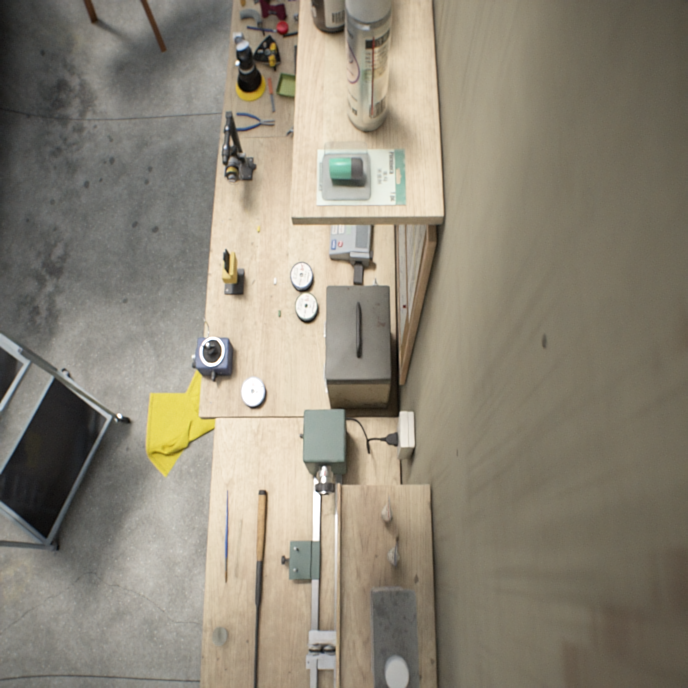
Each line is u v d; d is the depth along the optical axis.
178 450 2.269
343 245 1.615
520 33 0.355
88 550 2.173
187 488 2.233
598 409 0.246
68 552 2.170
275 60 1.802
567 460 0.284
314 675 1.302
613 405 0.231
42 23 2.795
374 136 0.712
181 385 2.338
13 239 2.514
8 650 2.082
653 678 0.195
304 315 1.586
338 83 0.734
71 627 2.101
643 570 0.204
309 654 1.220
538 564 0.332
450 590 0.662
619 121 0.219
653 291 0.196
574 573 0.274
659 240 0.191
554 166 0.298
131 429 2.293
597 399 0.247
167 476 2.245
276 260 1.652
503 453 0.413
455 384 0.620
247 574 1.377
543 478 0.322
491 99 0.440
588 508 0.257
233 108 1.788
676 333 0.181
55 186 2.584
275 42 1.857
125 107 2.693
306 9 0.767
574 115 0.267
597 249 0.245
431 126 0.716
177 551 2.174
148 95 2.710
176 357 2.369
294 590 1.367
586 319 0.259
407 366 1.201
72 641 2.089
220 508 1.416
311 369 1.570
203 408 1.542
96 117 2.680
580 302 0.266
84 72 2.743
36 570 2.153
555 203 0.298
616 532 0.228
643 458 0.205
